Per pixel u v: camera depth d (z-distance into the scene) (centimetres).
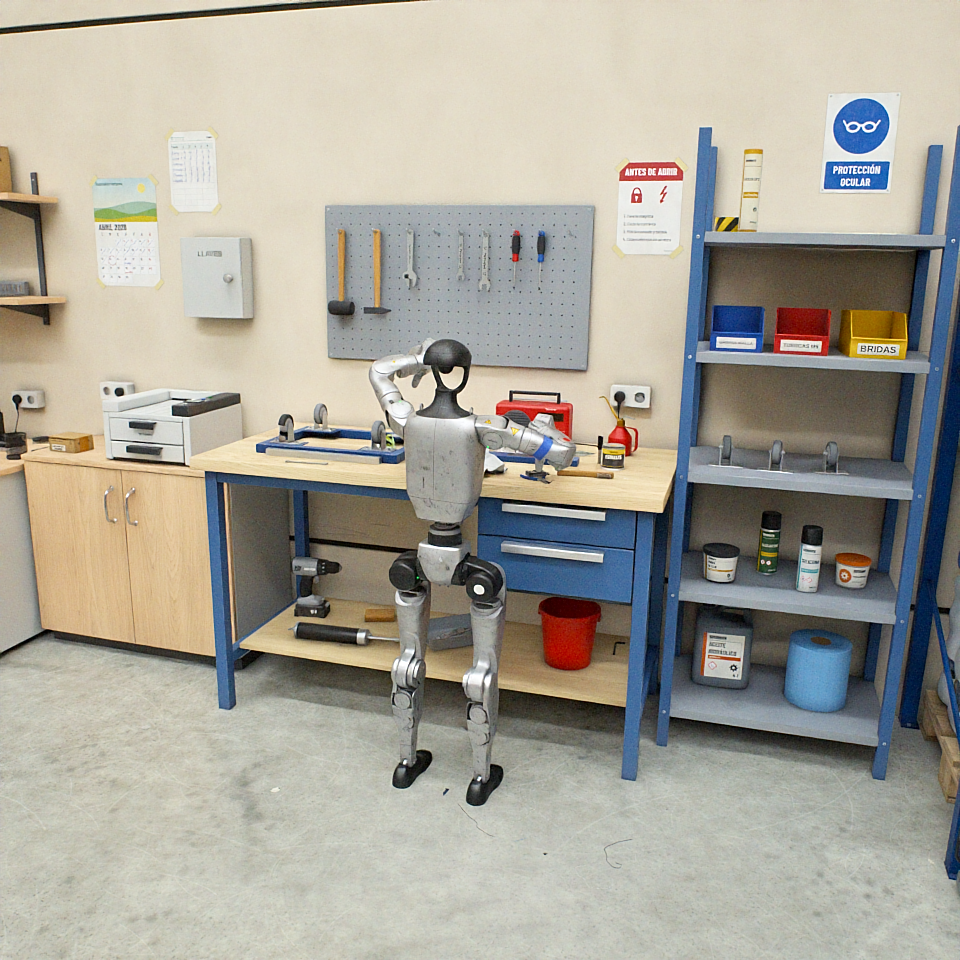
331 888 219.0
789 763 278.6
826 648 281.7
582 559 253.2
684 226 292.8
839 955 199.4
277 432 326.3
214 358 354.1
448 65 302.8
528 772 271.6
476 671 249.5
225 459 280.5
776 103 276.8
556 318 309.9
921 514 249.4
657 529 307.8
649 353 305.3
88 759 273.1
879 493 251.6
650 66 284.8
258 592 341.1
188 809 249.4
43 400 381.4
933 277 275.1
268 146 327.8
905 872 227.7
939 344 238.5
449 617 322.4
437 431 232.0
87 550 338.4
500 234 308.9
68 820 242.8
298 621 313.3
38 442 360.7
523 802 256.3
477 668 250.6
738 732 297.1
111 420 324.3
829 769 275.4
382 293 326.0
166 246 349.1
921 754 284.5
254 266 340.2
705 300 291.9
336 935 203.4
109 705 306.8
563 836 241.1
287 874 223.7
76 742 282.6
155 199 345.7
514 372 320.4
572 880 223.6
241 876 222.5
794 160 279.0
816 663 279.9
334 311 326.3
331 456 281.3
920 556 294.7
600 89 290.7
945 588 294.7
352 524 353.0
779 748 287.4
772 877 225.6
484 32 297.0
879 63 266.3
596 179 297.4
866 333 269.8
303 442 293.9
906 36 262.6
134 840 235.2
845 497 297.4
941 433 280.3
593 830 243.9
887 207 274.5
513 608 341.2
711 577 282.5
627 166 293.6
